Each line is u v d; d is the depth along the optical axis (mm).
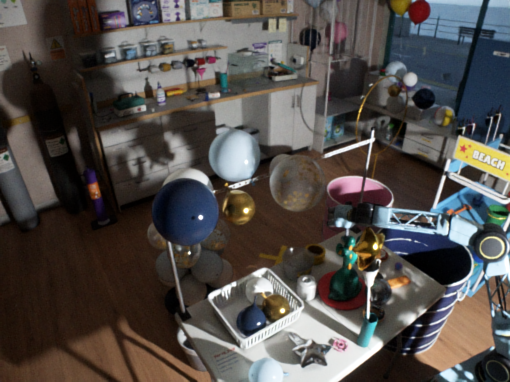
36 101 2672
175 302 2149
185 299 2024
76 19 2621
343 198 2502
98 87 3164
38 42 2682
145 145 3139
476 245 1061
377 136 4666
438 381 1217
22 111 2877
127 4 2925
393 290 1449
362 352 1205
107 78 3171
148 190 3390
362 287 1454
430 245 2108
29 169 3159
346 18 4103
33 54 2706
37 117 2760
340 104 4515
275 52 4079
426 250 2141
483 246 1047
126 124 2937
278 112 3827
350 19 4469
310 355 1136
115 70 3176
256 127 4096
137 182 3244
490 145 2312
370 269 1089
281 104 3794
